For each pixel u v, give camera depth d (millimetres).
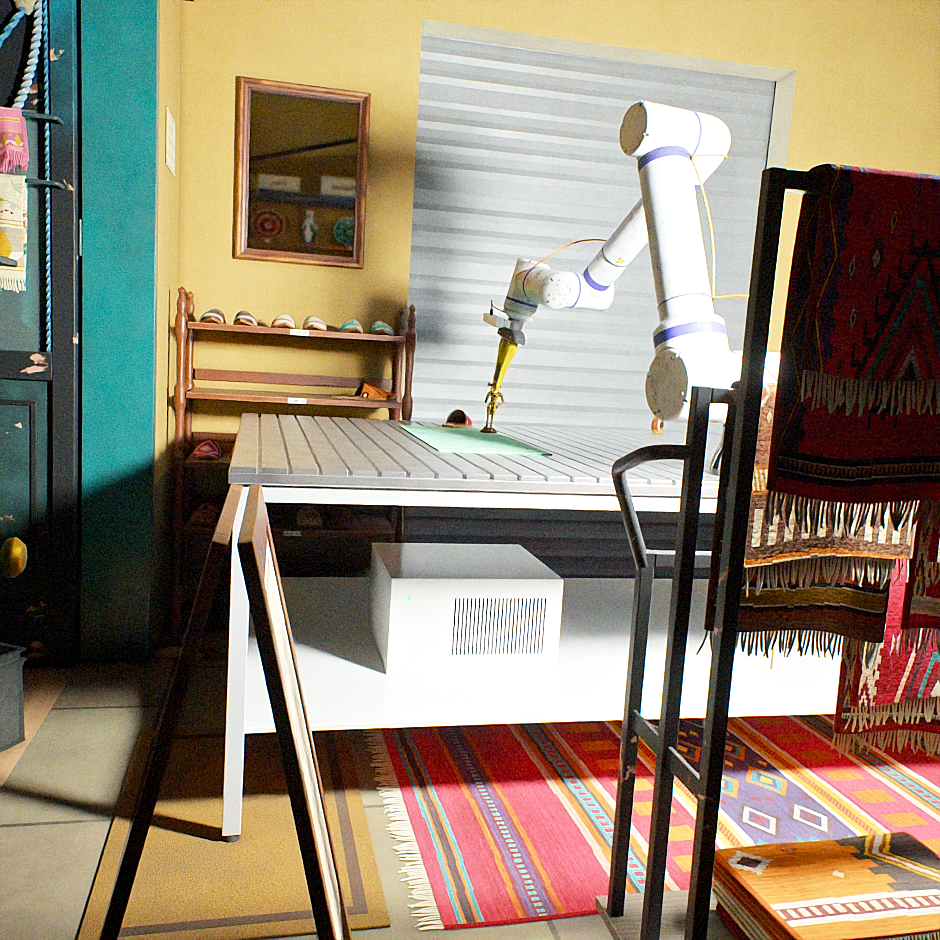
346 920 1433
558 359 3760
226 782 1803
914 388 1114
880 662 1467
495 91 3525
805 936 1246
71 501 2647
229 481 1710
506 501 1851
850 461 1153
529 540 3875
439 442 2364
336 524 3179
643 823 2005
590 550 3942
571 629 2637
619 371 3828
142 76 2568
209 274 3246
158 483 2869
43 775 2067
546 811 2029
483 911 1654
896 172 1073
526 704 2047
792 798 2172
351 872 1745
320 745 2282
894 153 3721
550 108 3578
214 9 3128
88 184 2579
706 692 2199
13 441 2614
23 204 2475
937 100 3726
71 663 2713
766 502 1150
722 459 1262
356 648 2352
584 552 3935
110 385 2667
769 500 1151
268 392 3253
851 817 2101
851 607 1338
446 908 1656
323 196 3278
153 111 2587
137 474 2718
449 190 3552
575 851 1873
